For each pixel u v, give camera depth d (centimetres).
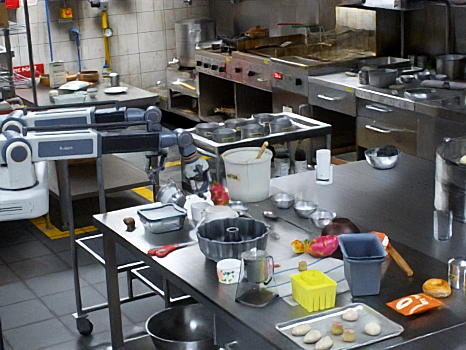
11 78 630.3
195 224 369.5
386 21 689.0
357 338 267.5
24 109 352.1
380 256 290.1
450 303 288.3
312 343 265.7
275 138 502.6
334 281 289.1
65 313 487.4
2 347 361.7
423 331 270.7
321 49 691.4
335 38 699.0
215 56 781.9
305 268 317.6
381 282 306.2
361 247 309.8
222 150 488.2
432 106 555.1
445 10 654.5
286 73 690.0
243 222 344.5
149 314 481.6
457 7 643.7
